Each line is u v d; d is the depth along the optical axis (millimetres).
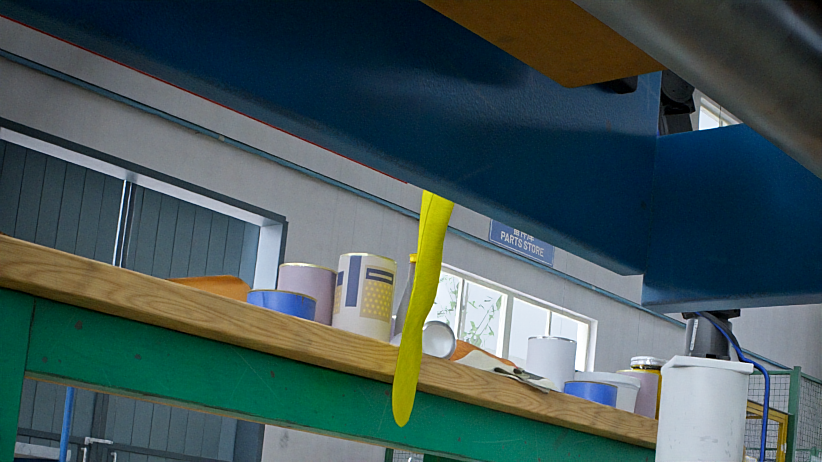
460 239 14502
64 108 10439
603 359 16837
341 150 489
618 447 2061
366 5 483
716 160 628
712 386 1641
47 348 1249
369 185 13328
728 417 1644
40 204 10712
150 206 11615
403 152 502
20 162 10539
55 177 10815
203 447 12196
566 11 485
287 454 12550
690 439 1640
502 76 549
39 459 4119
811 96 436
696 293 627
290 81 454
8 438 1214
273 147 12274
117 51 403
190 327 1349
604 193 613
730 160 623
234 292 2101
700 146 635
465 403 1759
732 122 19639
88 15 387
